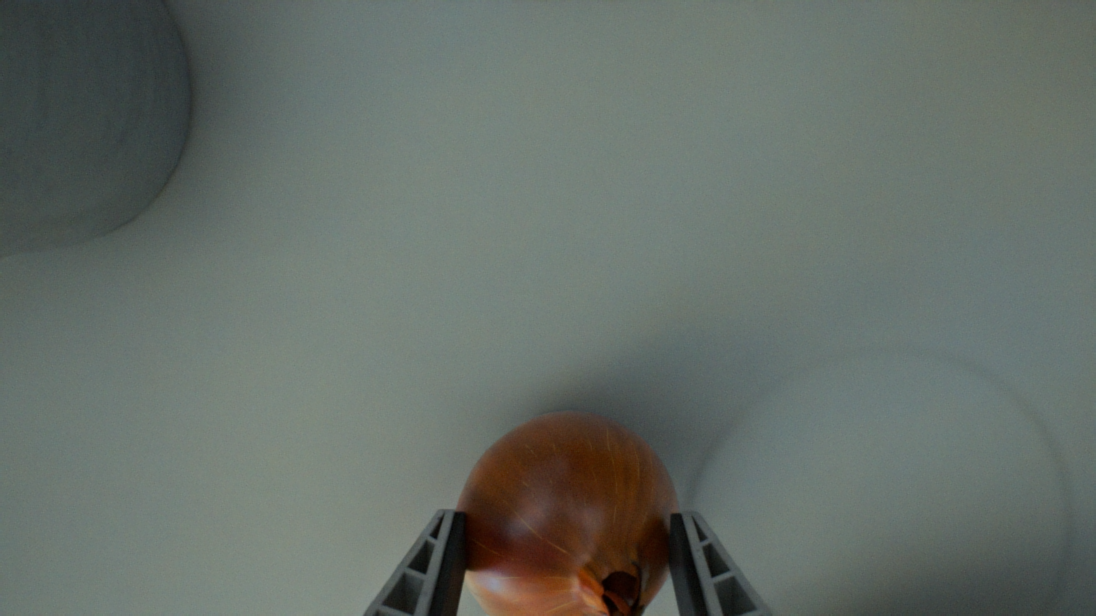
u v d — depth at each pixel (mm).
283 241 155
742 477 164
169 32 143
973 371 162
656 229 156
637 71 152
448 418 161
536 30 150
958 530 167
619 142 154
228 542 164
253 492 163
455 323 158
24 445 161
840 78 152
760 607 108
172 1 148
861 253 158
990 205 157
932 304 159
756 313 159
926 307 159
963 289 159
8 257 155
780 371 161
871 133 154
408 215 155
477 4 149
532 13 150
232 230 155
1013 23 151
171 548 164
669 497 139
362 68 151
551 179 154
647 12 150
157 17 139
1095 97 154
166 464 162
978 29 151
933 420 163
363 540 165
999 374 162
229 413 160
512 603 130
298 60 150
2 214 108
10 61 95
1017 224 157
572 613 129
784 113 153
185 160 153
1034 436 164
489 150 153
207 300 157
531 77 151
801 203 156
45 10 102
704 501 165
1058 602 170
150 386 159
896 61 152
